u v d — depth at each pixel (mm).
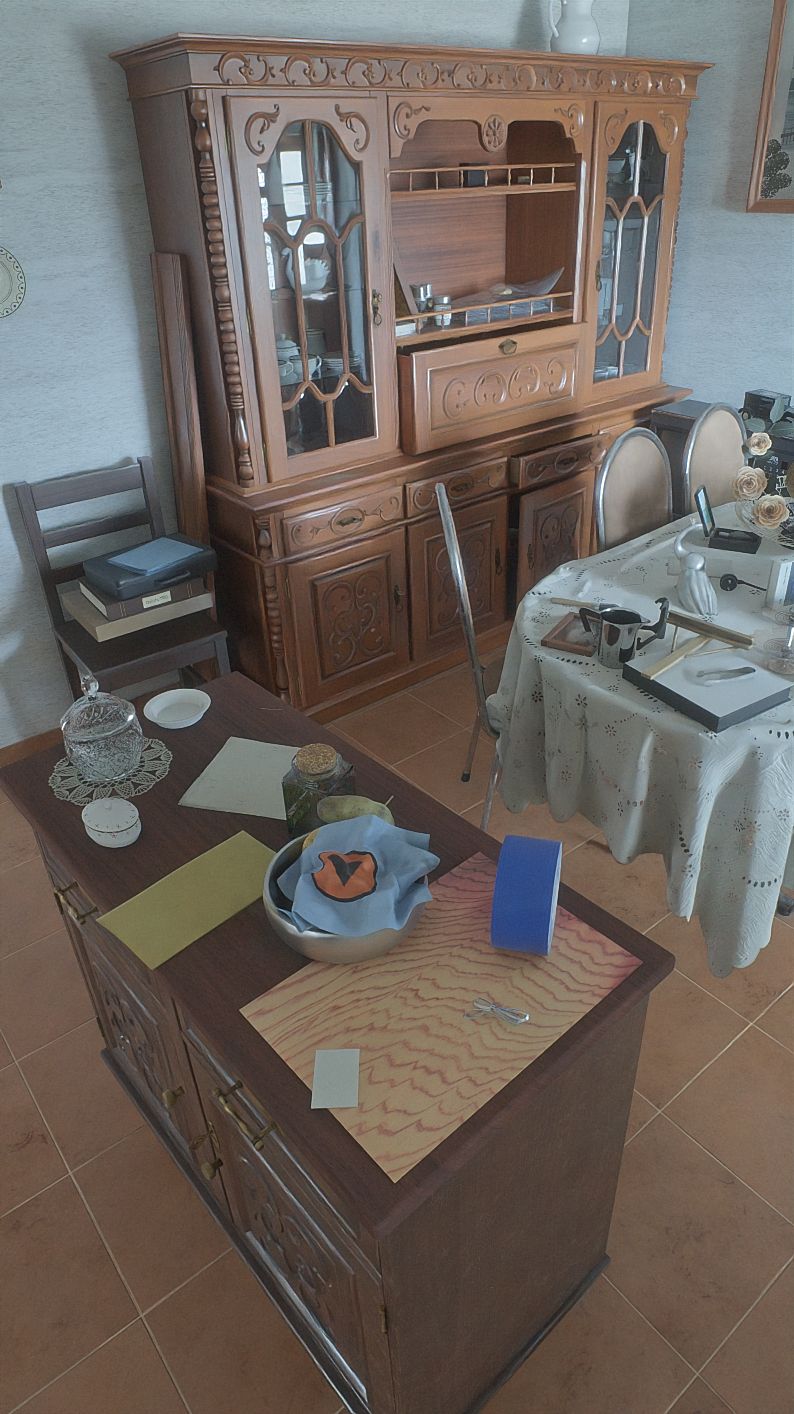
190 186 2288
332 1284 1103
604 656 1844
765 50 2994
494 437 3114
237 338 2446
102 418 2685
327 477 2780
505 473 3170
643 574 2261
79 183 2391
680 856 1762
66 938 2263
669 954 1059
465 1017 983
